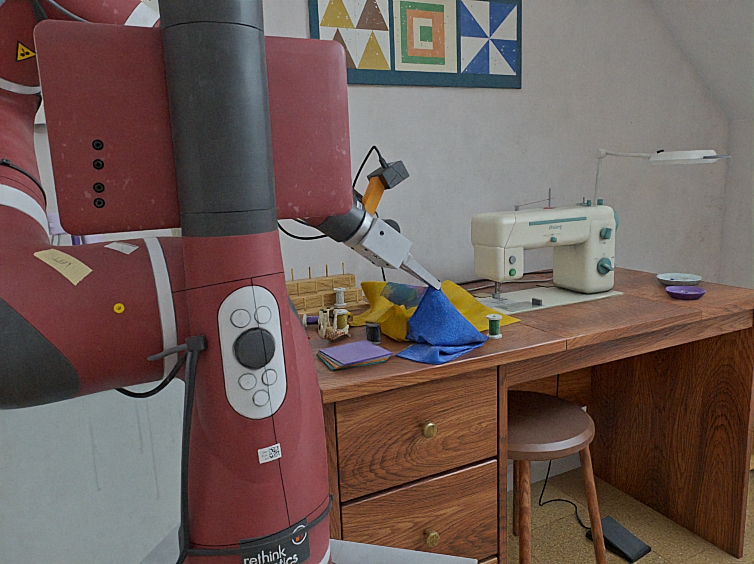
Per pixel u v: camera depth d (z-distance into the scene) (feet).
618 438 6.233
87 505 2.608
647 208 6.751
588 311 4.349
